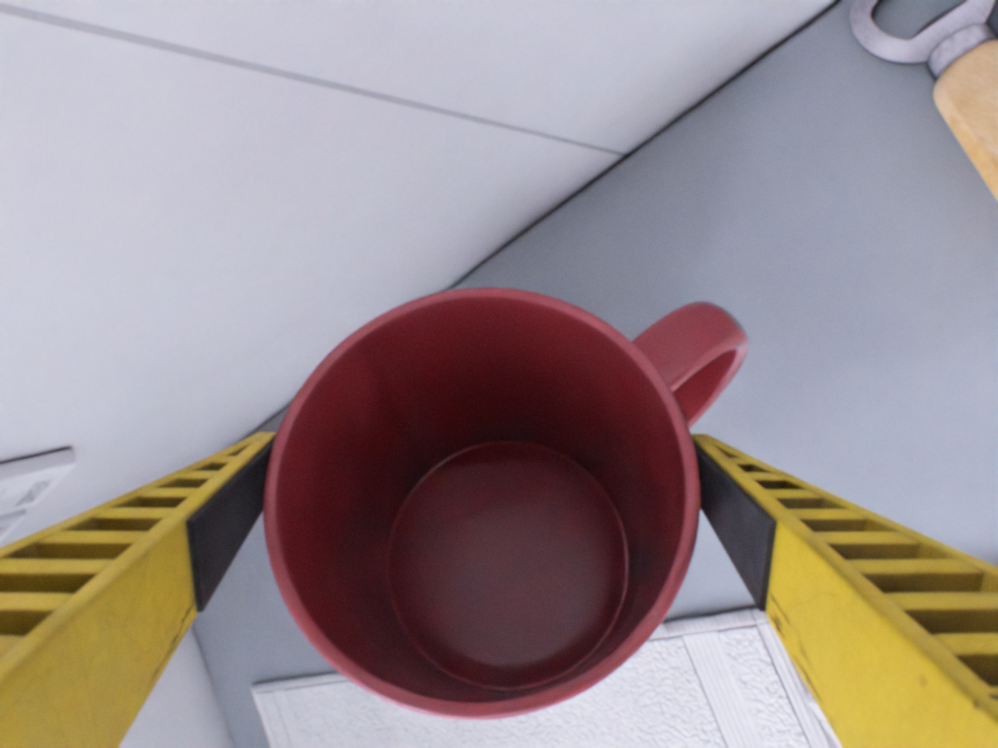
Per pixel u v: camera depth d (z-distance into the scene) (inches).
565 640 7.76
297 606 4.58
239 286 11.36
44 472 15.03
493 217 13.32
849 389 11.19
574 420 7.41
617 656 4.30
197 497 4.06
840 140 10.78
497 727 16.89
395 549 8.36
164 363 13.22
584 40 8.75
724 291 12.22
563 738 15.67
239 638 24.43
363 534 7.29
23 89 5.77
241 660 24.56
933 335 10.37
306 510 5.55
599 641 7.76
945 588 3.23
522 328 5.94
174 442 19.35
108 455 17.70
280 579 4.66
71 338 10.53
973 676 2.40
